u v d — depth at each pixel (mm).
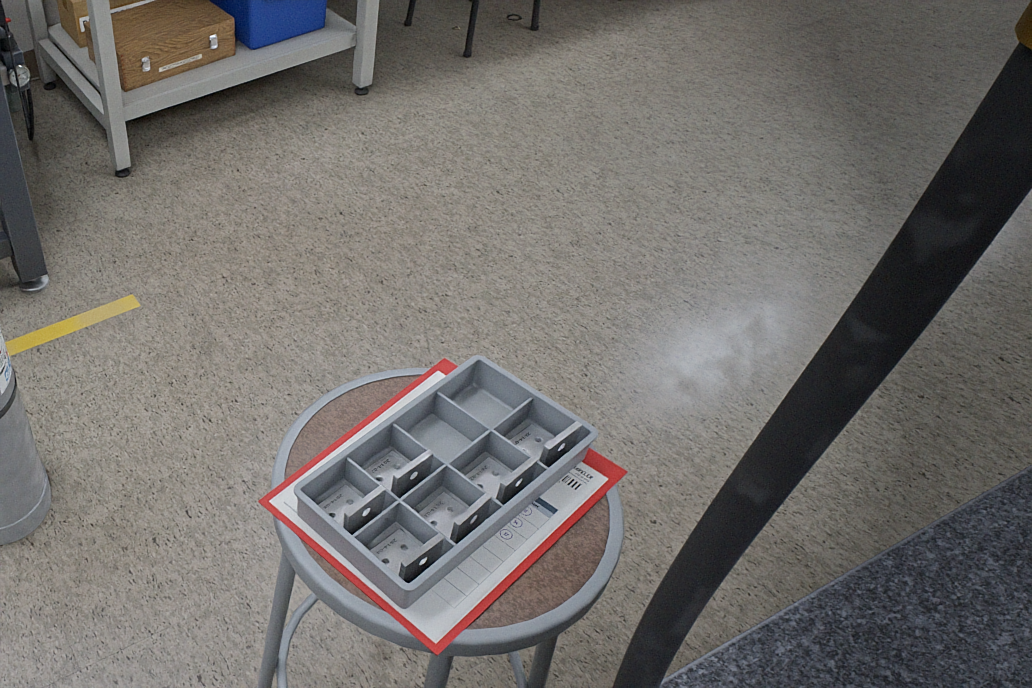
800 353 1885
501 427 948
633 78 2688
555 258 2161
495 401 1006
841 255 2079
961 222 154
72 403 1973
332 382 1947
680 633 270
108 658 1549
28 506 1704
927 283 164
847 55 2670
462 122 2606
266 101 2786
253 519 1721
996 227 154
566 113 2590
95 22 2229
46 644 1578
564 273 2121
